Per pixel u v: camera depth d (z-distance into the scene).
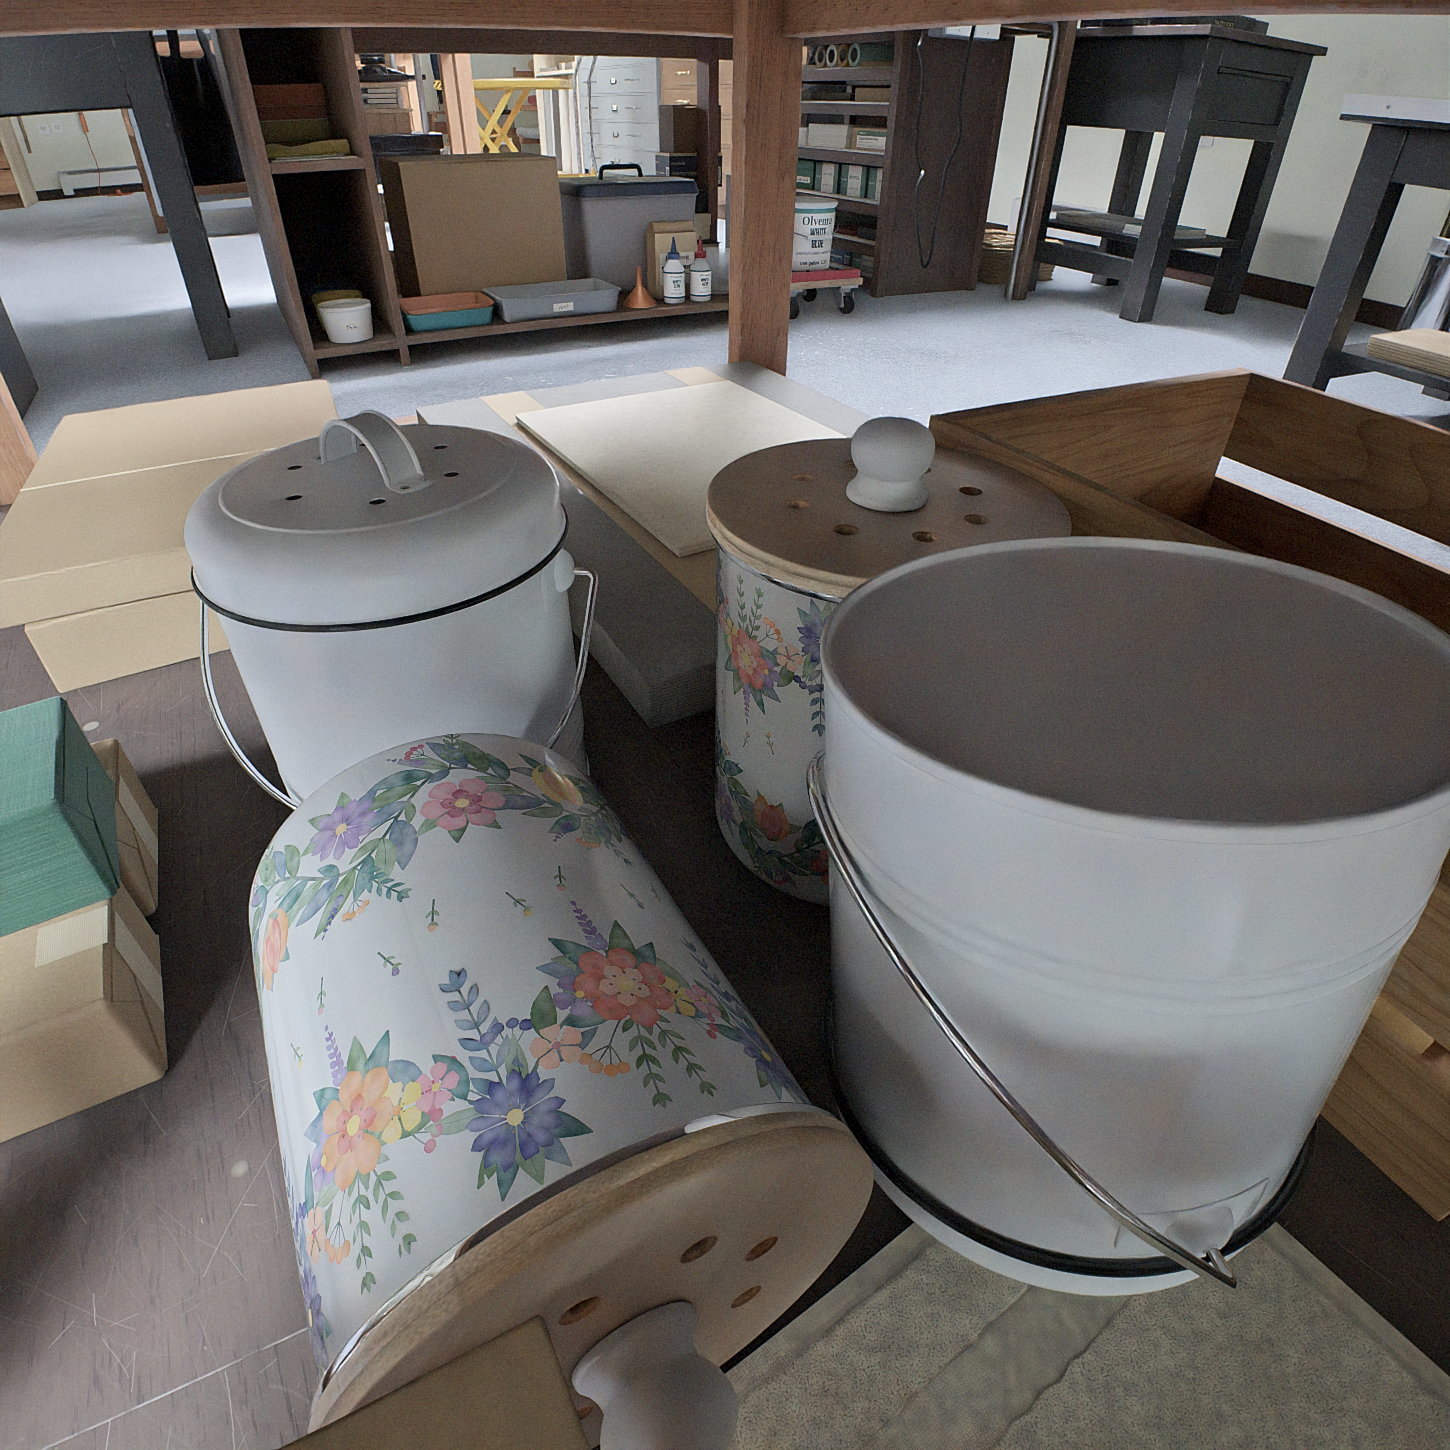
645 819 0.513
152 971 0.398
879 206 2.439
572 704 0.427
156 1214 0.322
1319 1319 0.296
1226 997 0.186
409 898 0.257
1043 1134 0.200
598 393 1.089
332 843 0.285
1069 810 0.173
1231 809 0.172
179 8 0.768
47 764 0.358
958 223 2.567
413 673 0.378
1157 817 0.167
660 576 0.681
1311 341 1.515
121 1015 0.342
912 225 2.494
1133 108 2.221
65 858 0.353
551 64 5.805
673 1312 0.219
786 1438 0.270
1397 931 0.189
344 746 0.397
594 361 1.901
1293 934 0.177
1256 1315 0.298
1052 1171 0.235
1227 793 0.177
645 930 0.266
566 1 0.925
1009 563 0.304
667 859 0.487
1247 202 2.393
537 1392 0.107
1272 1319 0.296
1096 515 0.384
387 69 3.842
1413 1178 0.329
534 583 0.405
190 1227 0.319
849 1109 0.306
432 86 6.925
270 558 0.341
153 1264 0.307
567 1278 0.182
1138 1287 0.257
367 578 0.343
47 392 1.737
